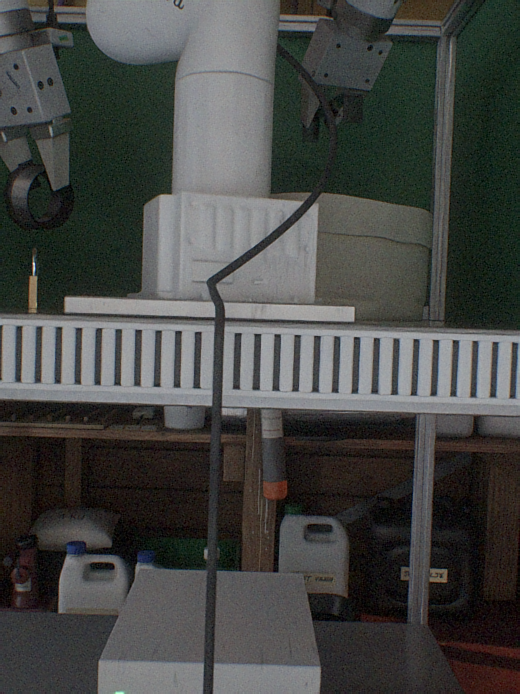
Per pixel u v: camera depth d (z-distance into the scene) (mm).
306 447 2248
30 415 1738
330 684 1147
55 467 2256
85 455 2201
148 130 1383
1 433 1702
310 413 1707
